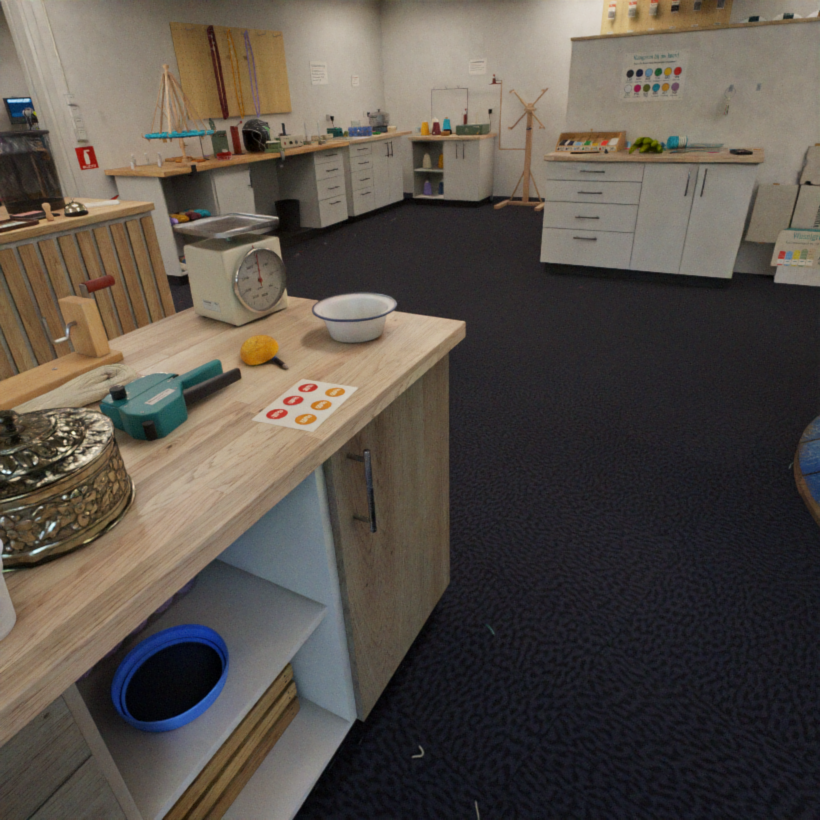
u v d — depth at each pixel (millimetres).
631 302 3783
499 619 1576
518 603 1622
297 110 6059
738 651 1457
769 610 1564
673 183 3755
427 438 1235
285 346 1136
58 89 3950
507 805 1167
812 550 1753
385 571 1180
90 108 4166
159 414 827
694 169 3665
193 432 855
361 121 7092
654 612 1574
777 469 2119
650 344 3169
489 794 1187
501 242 5398
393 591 1239
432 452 1277
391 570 1206
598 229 4103
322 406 907
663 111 4041
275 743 1187
